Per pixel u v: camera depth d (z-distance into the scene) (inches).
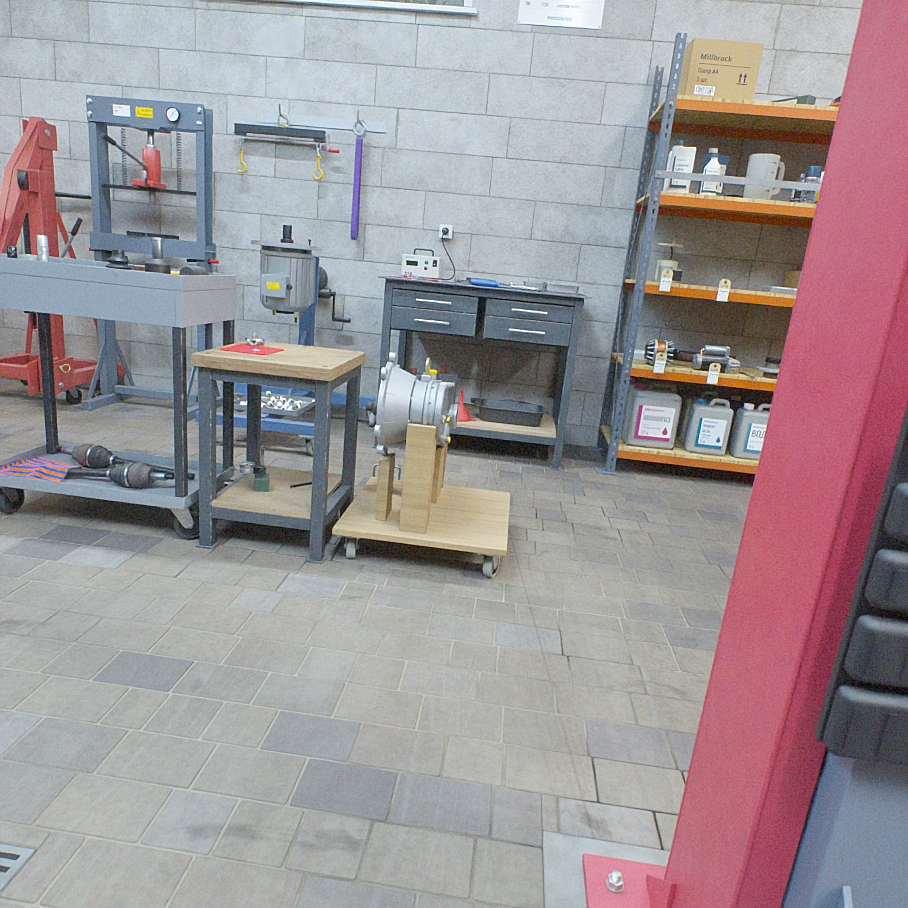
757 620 30.83
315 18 138.05
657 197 121.20
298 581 78.21
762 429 131.52
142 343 159.97
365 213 146.95
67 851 41.40
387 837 44.70
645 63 133.94
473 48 136.44
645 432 134.00
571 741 55.73
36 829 42.73
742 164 136.77
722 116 125.81
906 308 22.81
